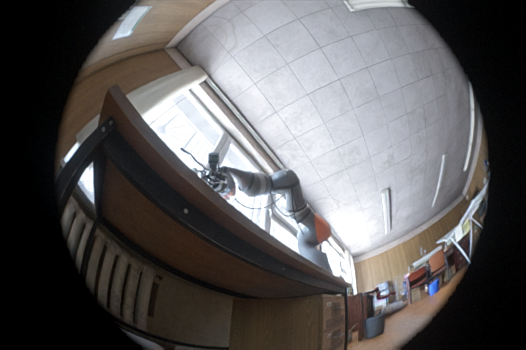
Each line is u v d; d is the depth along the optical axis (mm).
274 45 1670
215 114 2094
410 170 2807
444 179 2899
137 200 291
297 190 994
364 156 2691
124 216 369
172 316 635
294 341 409
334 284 700
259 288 758
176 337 510
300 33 1528
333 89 2012
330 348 360
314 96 2112
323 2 1130
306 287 719
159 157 208
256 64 1856
